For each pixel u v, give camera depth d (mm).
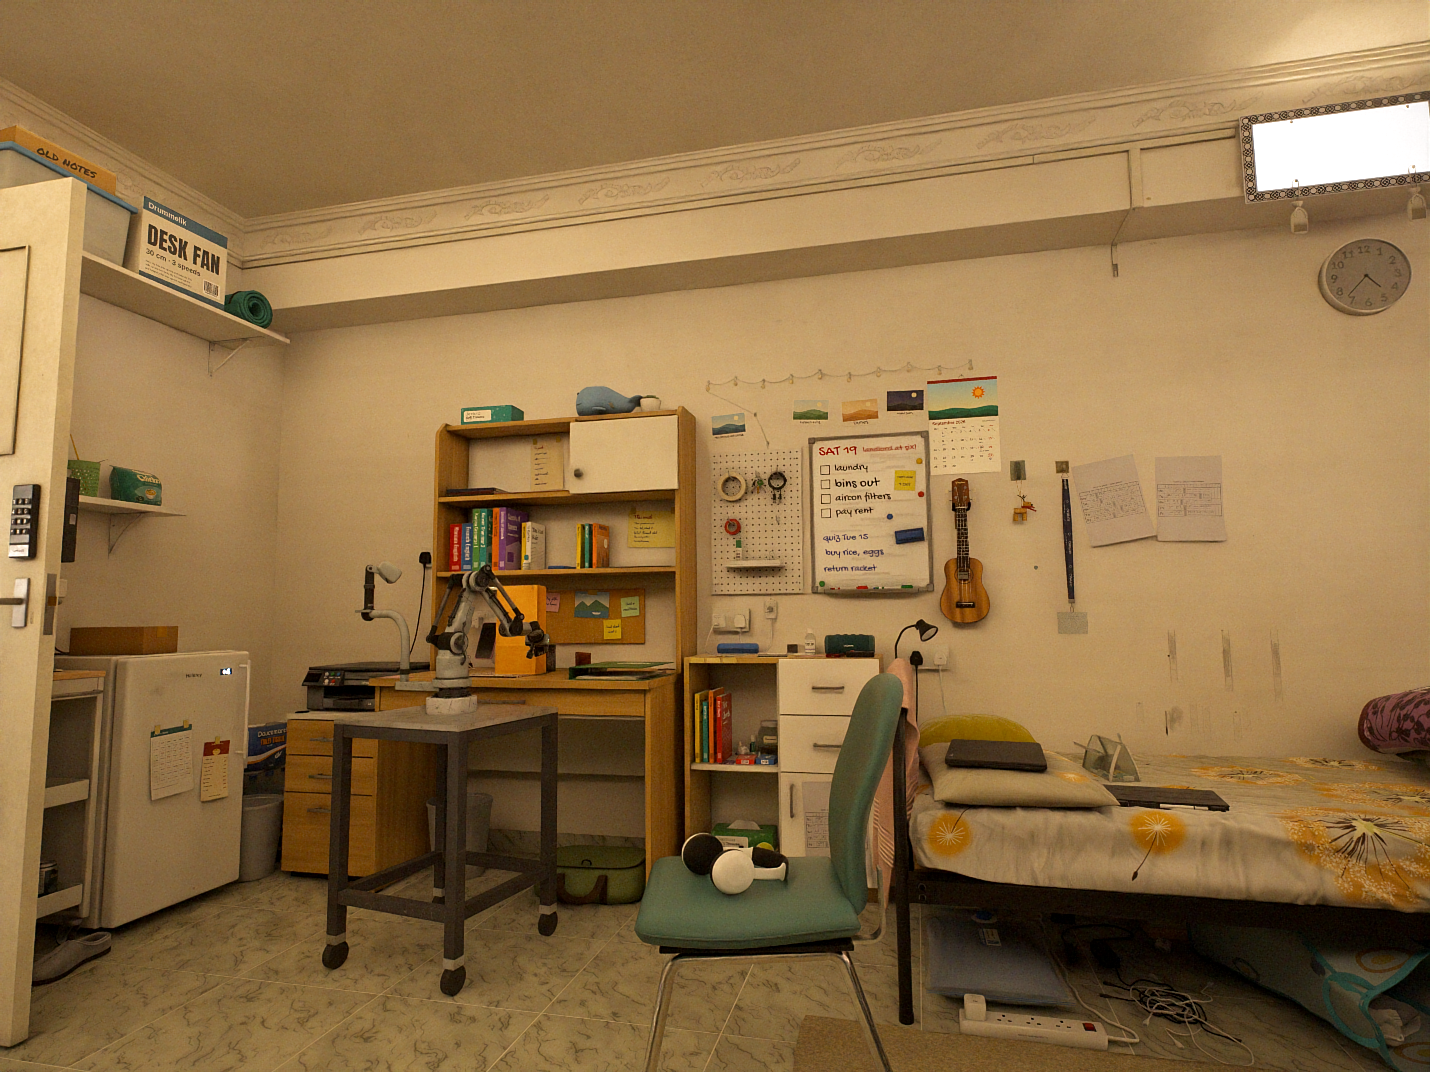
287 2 2231
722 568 3175
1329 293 2742
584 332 3437
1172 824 1827
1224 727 2730
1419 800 1986
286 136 2853
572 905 2677
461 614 2418
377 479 3614
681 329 3333
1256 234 2847
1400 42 2434
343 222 3387
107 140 2855
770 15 2298
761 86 2608
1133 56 2484
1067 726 2846
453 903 2059
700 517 3238
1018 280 3028
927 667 2944
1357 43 2436
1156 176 2695
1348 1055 1735
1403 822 1756
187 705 2675
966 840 1923
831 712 2714
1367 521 2686
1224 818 1829
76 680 2390
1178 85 2598
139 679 2514
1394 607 2645
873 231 2908
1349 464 2713
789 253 3015
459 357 3571
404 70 2514
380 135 2852
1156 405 2873
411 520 3553
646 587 3248
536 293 3366
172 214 2926
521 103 2682
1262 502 2765
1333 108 2554
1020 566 2932
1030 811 1923
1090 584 2871
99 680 2457
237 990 2090
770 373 3224
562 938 2405
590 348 3423
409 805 3004
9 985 1823
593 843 3212
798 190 2973
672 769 2825
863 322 3153
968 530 2987
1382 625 2648
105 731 2478
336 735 2267
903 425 3080
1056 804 1896
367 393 3669
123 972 2204
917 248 2984
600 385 3396
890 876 2179
